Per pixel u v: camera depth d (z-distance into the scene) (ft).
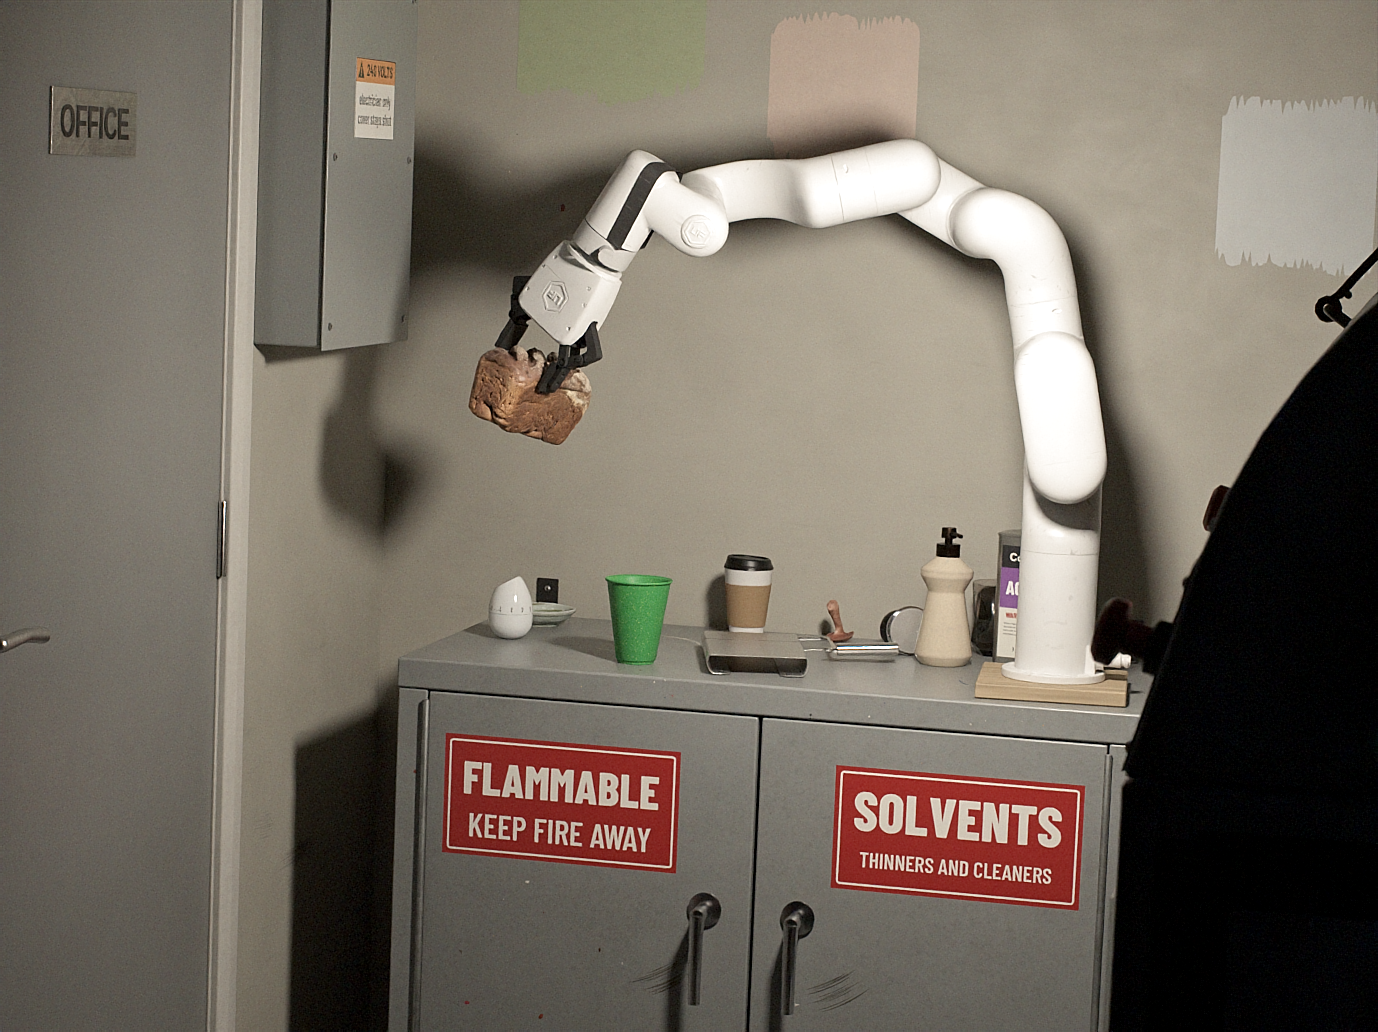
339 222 12.813
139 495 11.797
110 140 11.317
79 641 11.353
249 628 12.972
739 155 14.022
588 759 12.851
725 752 12.718
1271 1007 5.975
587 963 12.932
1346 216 13.447
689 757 12.754
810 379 14.040
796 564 14.130
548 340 14.299
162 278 11.880
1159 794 6.001
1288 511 5.897
